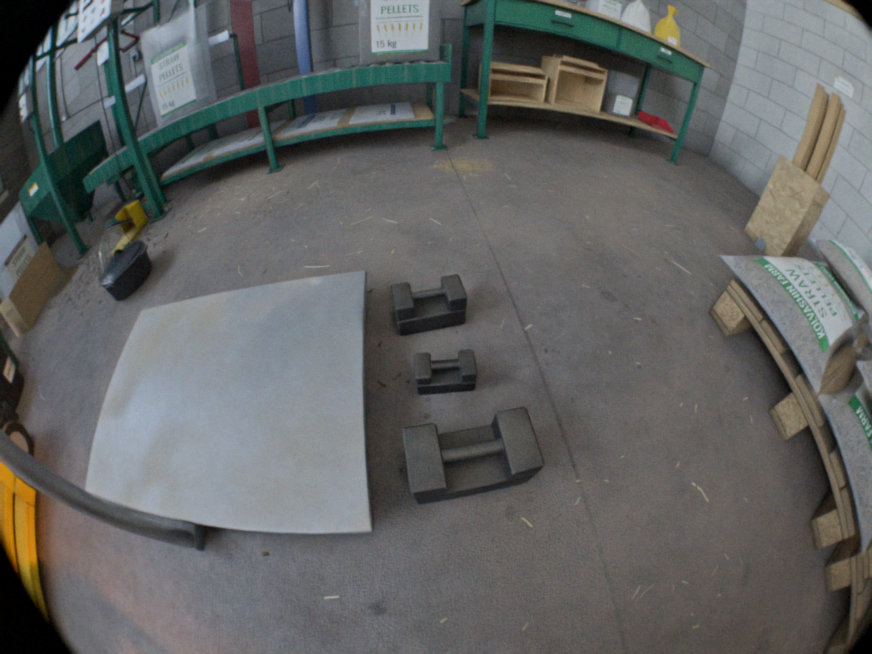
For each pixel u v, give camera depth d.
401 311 0.586
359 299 0.605
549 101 1.587
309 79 0.990
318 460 0.397
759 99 1.449
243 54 1.212
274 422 0.426
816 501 0.336
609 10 1.219
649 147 2.020
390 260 0.805
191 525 0.314
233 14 0.933
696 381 0.593
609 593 0.333
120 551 0.238
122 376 0.427
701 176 1.757
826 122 0.457
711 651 0.204
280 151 1.497
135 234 0.954
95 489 0.251
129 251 0.666
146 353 0.476
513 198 1.073
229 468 0.365
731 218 1.294
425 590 0.346
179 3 0.610
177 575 0.268
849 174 0.798
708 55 1.497
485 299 0.725
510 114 2.040
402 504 0.432
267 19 1.078
